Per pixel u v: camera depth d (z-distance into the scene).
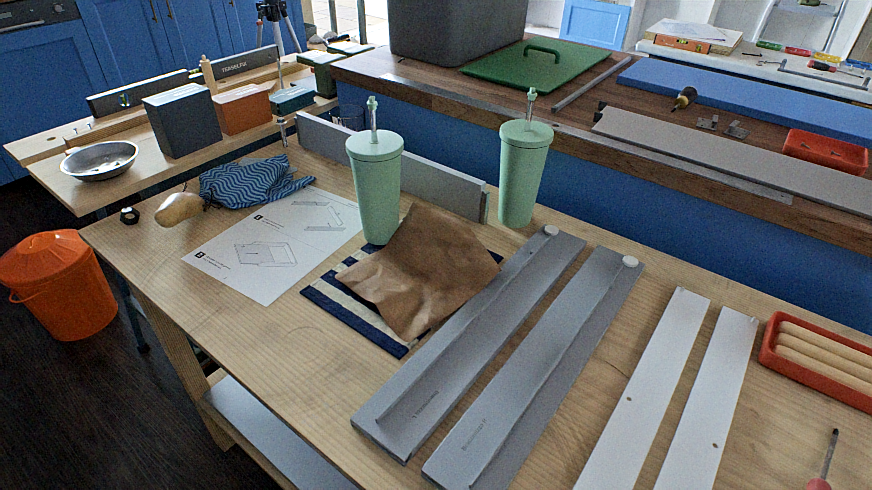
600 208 0.927
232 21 2.904
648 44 1.998
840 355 0.623
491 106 0.969
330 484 0.990
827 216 0.681
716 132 0.902
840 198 0.702
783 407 0.582
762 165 0.771
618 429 0.547
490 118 0.962
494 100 1.003
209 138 1.066
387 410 0.551
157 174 0.976
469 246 0.765
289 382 0.604
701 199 0.796
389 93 1.101
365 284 0.720
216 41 2.883
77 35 2.282
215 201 0.923
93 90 2.440
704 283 0.764
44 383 1.477
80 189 0.922
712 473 0.506
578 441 0.546
